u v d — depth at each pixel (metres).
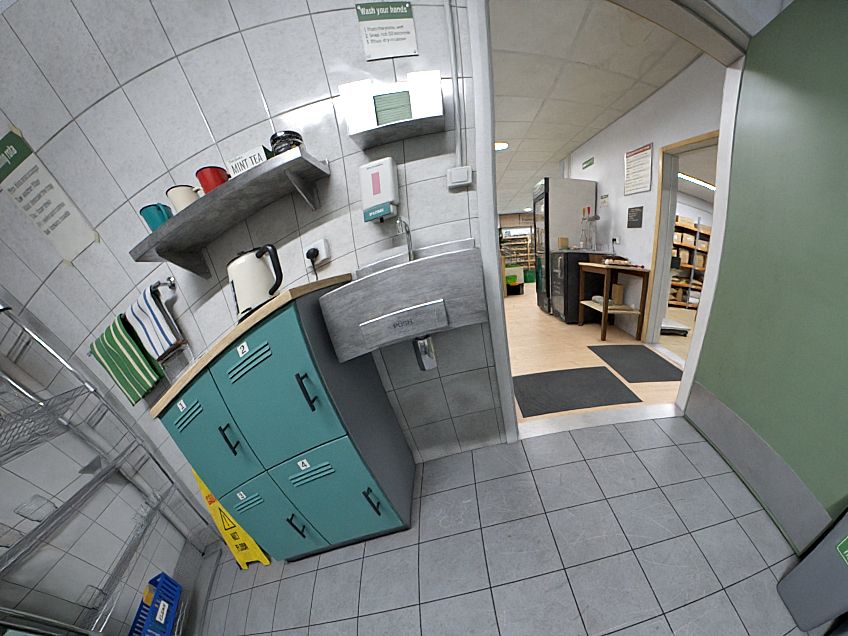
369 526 0.890
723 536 0.999
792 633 0.749
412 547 0.965
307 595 0.817
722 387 1.139
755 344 0.858
